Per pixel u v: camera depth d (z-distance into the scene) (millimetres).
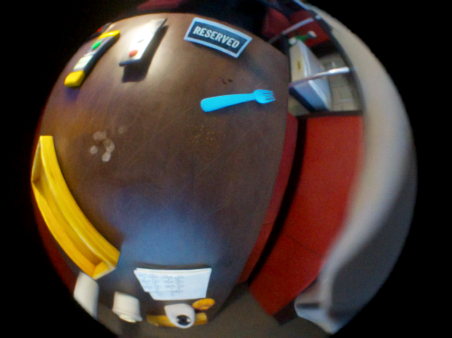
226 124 190
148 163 156
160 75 128
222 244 239
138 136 142
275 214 719
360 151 278
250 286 728
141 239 168
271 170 248
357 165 294
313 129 524
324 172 459
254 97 186
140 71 111
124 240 154
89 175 112
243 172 221
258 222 267
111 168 131
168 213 182
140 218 163
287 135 626
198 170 189
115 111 115
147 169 157
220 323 370
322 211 436
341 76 385
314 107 570
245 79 184
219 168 202
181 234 198
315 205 480
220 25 88
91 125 98
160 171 166
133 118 132
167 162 167
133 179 150
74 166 91
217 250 238
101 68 65
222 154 199
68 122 62
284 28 442
